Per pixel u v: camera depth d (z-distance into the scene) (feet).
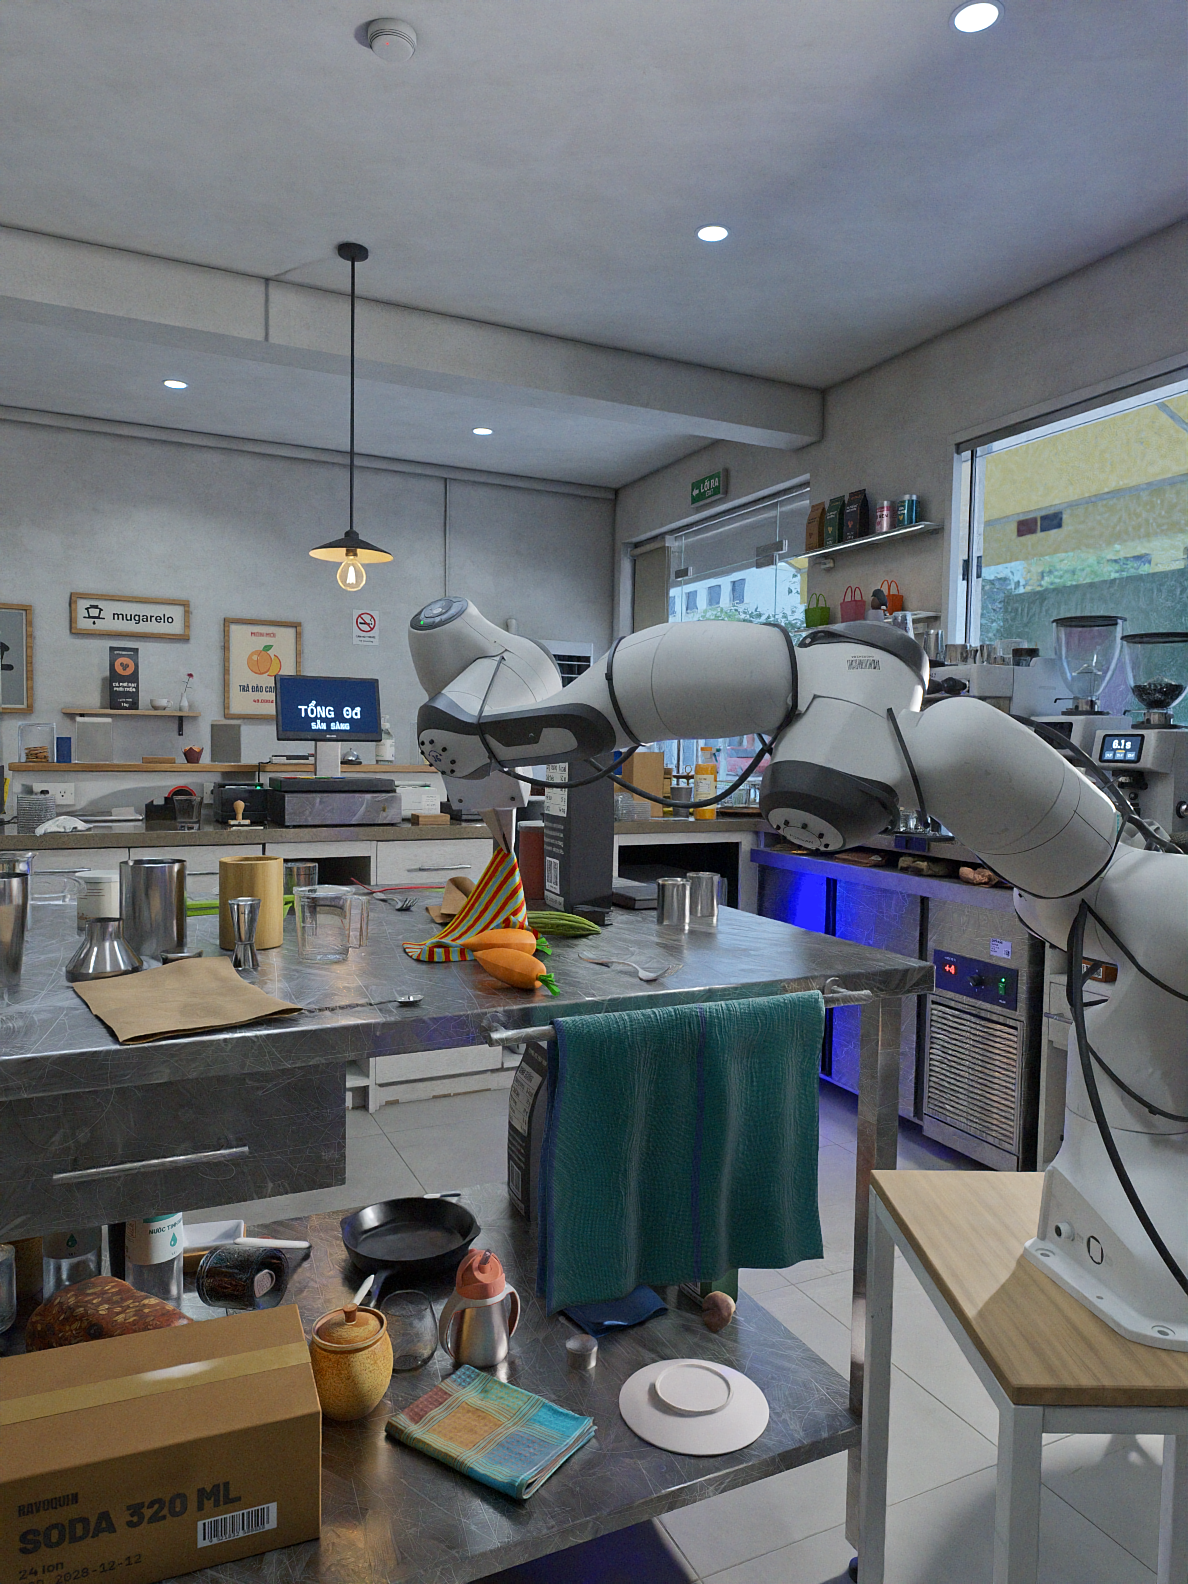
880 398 14.401
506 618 20.952
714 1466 4.374
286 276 11.984
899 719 2.877
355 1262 5.919
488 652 3.655
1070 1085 3.198
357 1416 4.623
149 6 7.584
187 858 9.733
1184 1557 3.853
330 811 10.408
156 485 18.049
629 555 21.513
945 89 8.384
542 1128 6.560
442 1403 4.694
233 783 10.842
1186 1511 3.844
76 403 16.713
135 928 4.447
